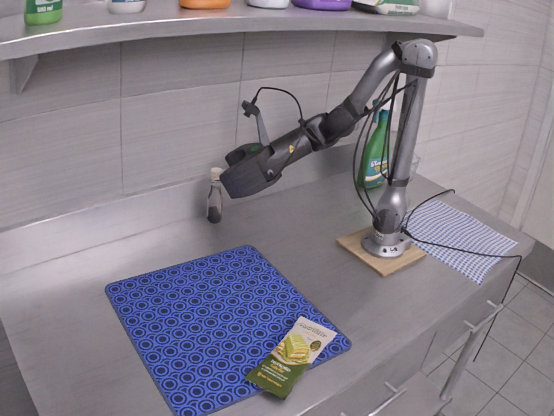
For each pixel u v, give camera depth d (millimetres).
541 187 2455
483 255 1159
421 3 1175
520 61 2076
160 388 717
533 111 2385
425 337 931
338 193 1368
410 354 944
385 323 916
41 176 881
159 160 1058
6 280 873
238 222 1177
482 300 1144
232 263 1029
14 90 764
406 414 1531
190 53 984
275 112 1220
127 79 917
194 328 847
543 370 1984
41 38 520
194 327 849
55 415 629
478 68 1813
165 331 830
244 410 705
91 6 745
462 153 2032
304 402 732
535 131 2406
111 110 925
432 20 1088
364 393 875
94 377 714
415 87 902
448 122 1828
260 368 755
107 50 859
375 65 955
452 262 1122
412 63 898
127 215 1043
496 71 1936
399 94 1531
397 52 923
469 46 1696
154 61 938
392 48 937
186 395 713
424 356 1021
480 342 2156
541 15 2062
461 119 1892
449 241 1205
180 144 1076
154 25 618
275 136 1258
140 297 898
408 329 906
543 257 2527
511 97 2161
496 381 1929
